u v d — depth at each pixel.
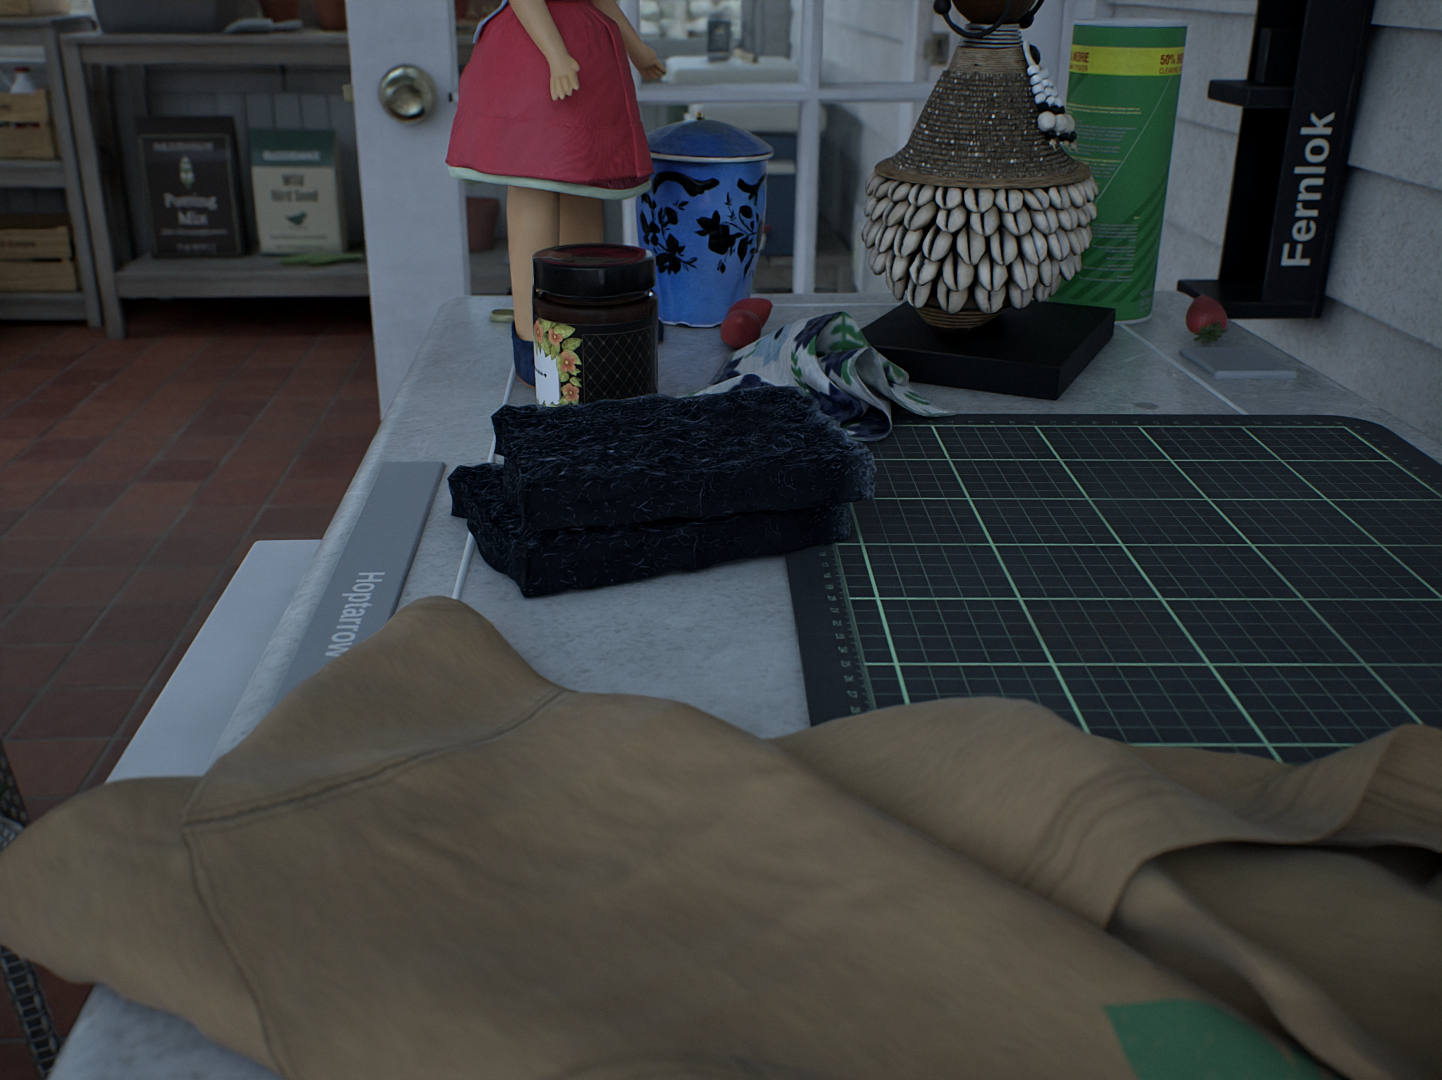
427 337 0.857
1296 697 0.431
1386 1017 0.294
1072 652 0.458
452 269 1.723
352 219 4.729
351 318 4.504
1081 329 0.799
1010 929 0.297
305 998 0.281
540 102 0.704
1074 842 0.314
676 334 0.857
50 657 2.310
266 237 4.377
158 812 0.333
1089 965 0.287
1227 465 0.630
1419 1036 0.289
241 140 4.612
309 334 4.309
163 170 4.270
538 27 0.689
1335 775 0.353
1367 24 1.036
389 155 1.662
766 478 0.512
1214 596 0.499
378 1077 0.265
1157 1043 0.273
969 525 0.561
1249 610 0.489
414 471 0.619
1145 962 0.288
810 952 0.307
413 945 0.296
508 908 0.317
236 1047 0.285
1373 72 1.049
